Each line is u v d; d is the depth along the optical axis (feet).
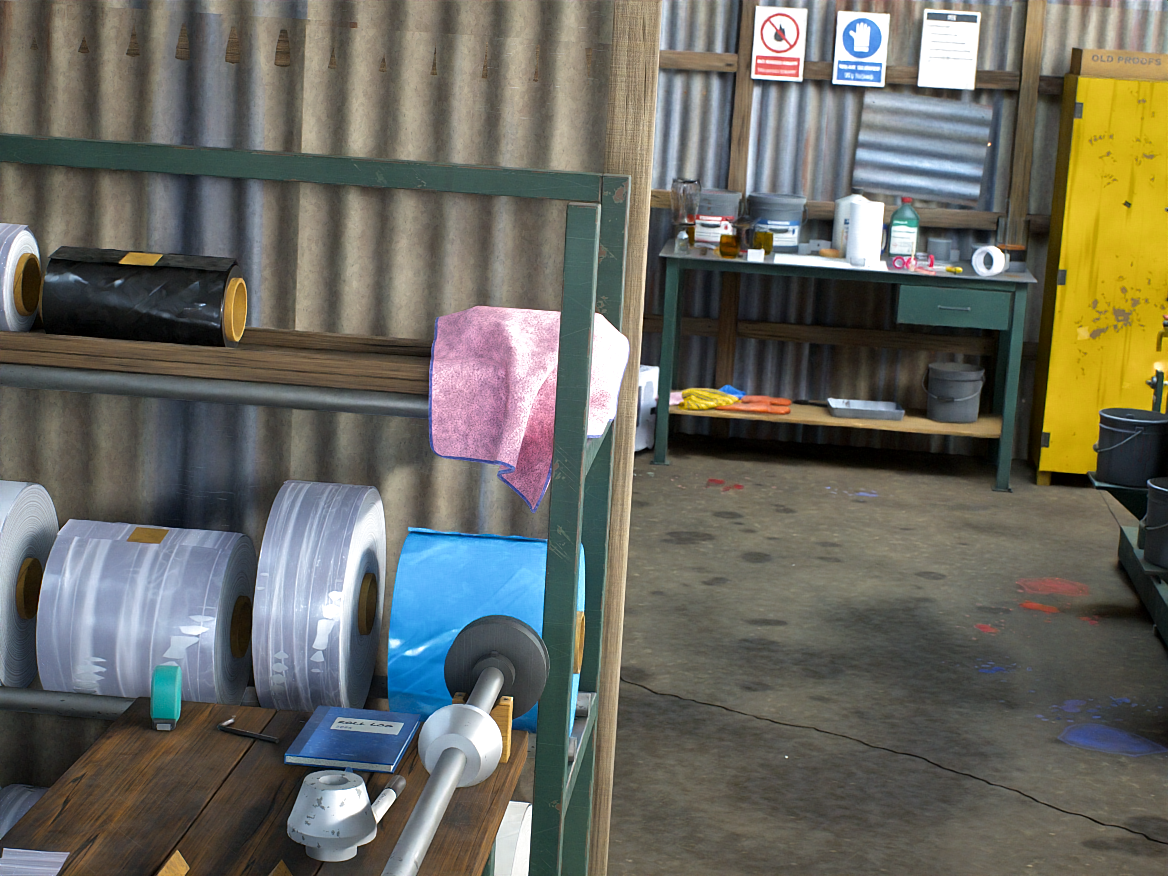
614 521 11.328
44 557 10.921
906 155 29.568
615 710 11.558
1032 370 29.958
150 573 10.295
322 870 7.768
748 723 18.539
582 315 9.318
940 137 29.468
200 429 11.471
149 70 11.144
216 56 11.115
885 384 30.195
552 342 9.959
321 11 11.047
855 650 20.813
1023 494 27.991
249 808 8.301
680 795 16.782
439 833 8.169
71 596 10.265
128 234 11.359
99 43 11.142
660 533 24.852
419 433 11.404
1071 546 25.400
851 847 15.951
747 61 29.389
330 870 7.772
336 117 11.135
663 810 16.454
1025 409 30.087
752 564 23.738
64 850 7.802
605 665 11.476
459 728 8.221
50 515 10.967
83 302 10.164
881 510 26.634
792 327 29.982
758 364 30.343
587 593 11.170
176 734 9.046
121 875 7.619
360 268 11.243
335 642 10.014
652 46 10.873
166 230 11.312
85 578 10.292
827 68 29.313
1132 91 27.467
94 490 11.596
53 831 7.965
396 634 10.081
